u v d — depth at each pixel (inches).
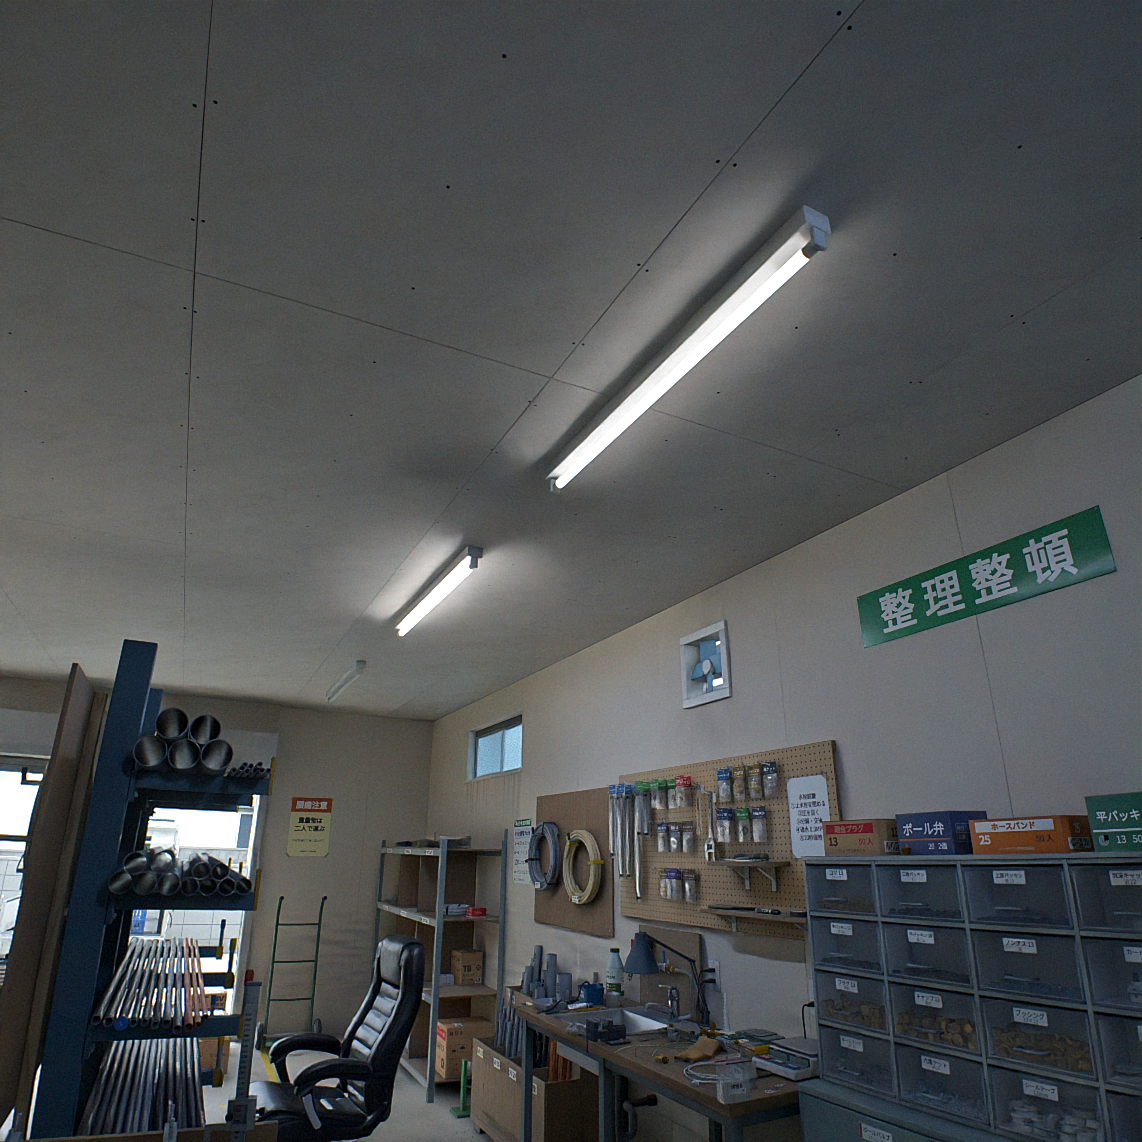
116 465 96.73
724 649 132.00
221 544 122.37
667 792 139.55
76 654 196.18
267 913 241.20
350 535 118.53
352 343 73.26
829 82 47.08
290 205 57.01
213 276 64.23
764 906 111.24
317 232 59.68
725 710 129.91
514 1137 138.93
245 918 235.67
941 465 95.36
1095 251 59.96
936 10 42.30
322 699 250.25
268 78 46.97
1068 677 77.62
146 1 41.89
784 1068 88.53
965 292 65.30
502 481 100.89
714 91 47.96
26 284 64.49
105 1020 72.73
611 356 75.12
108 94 47.54
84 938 74.97
